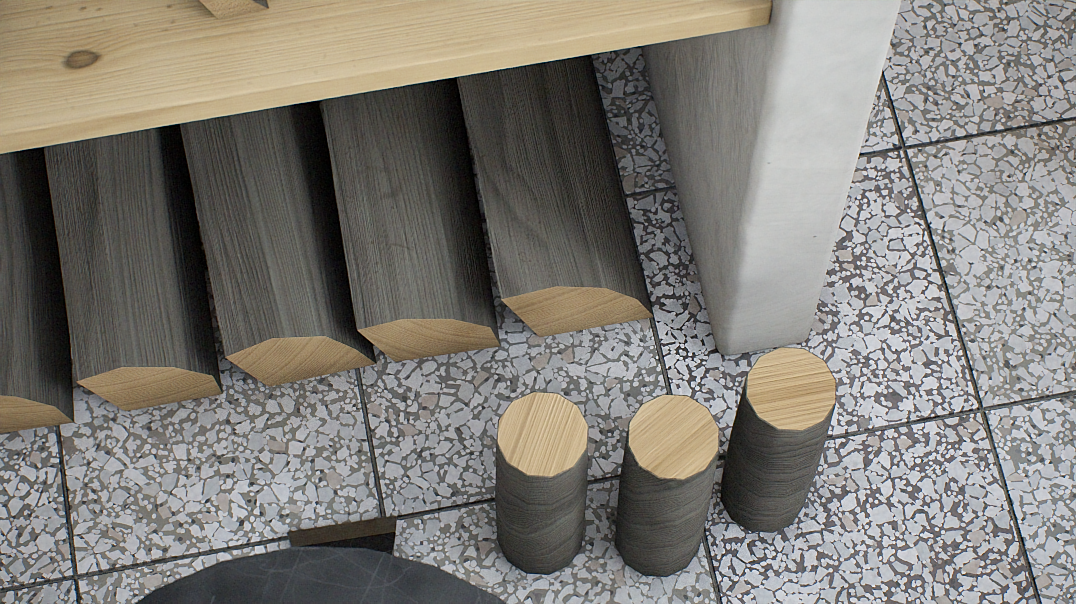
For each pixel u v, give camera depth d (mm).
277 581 1297
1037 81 2056
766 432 1696
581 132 1966
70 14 1465
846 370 1939
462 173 1961
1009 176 2016
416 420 1918
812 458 1747
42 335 1896
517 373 1936
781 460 1732
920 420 1922
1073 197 2008
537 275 1870
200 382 1897
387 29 1462
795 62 1504
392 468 1901
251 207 1896
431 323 1881
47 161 1926
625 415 1921
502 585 1860
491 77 1949
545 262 1874
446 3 1470
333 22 1464
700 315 1959
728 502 1868
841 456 1908
